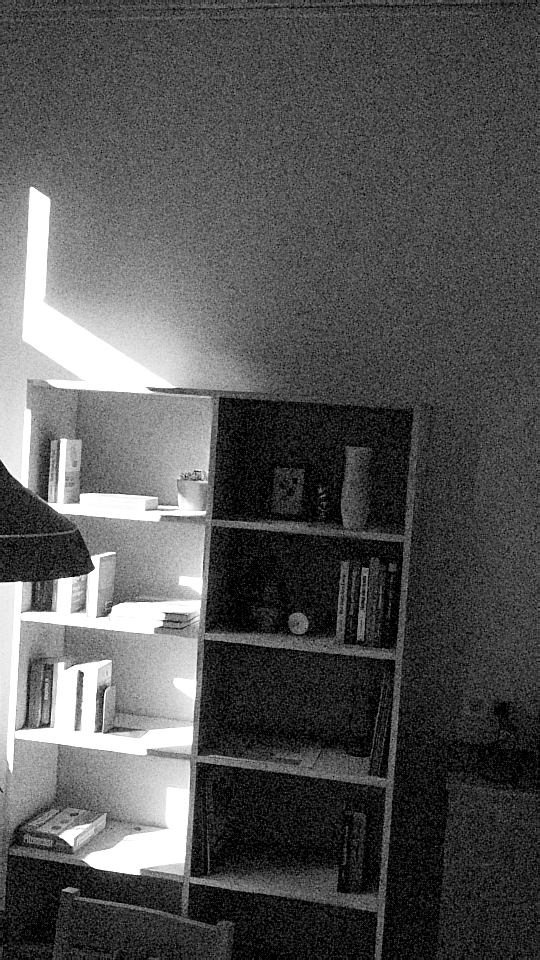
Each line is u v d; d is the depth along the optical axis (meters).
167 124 3.770
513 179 3.533
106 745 3.501
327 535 3.324
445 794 3.654
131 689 3.855
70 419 3.810
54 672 3.622
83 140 3.836
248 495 3.738
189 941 2.252
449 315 3.592
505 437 3.569
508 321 3.553
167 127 3.770
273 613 3.472
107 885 3.902
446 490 3.616
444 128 3.573
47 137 3.864
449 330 3.594
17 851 3.581
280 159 3.691
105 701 3.595
